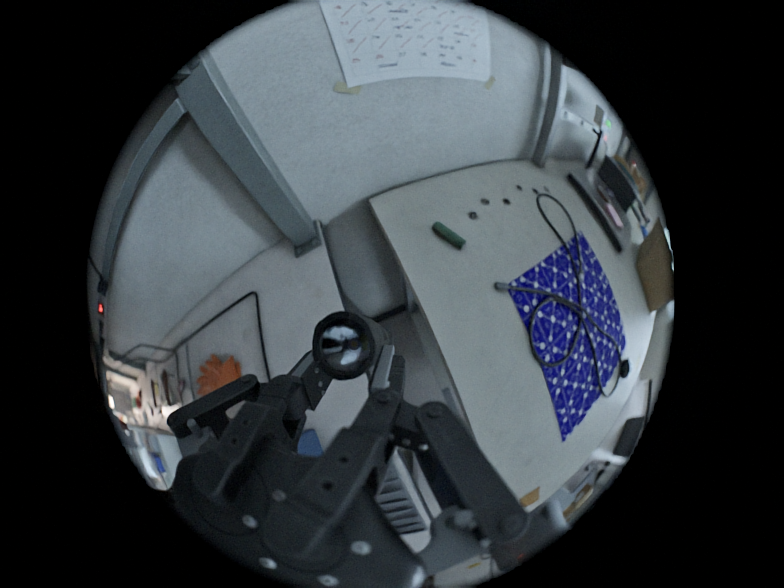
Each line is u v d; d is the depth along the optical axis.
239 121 0.128
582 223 0.286
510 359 0.248
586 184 0.272
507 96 0.204
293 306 0.344
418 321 0.995
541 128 0.258
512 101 0.215
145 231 0.155
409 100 0.226
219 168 0.199
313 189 0.342
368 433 0.050
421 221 0.356
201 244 0.296
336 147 0.280
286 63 0.103
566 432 0.165
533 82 0.135
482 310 0.283
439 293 0.305
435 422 0.053
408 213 0.367
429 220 0.354
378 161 0.338
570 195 0.319
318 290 0.345
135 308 0.236
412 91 0.209
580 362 0.203
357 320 0.087
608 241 0.249
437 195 0.373
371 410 0.061
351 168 0.332
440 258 0.324
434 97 0.224
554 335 0.237
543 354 0.234
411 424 0.058
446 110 0.253
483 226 0.331
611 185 0.247
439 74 0.174
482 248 0.316
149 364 0.428
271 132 0.202
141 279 0.211
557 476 0.127
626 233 0.189
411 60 0.146
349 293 0.786
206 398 0.054
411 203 0.375
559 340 0.231
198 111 0.071
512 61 0.101
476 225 0.334
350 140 0.276
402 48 0.122
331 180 0.340
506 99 0.213
